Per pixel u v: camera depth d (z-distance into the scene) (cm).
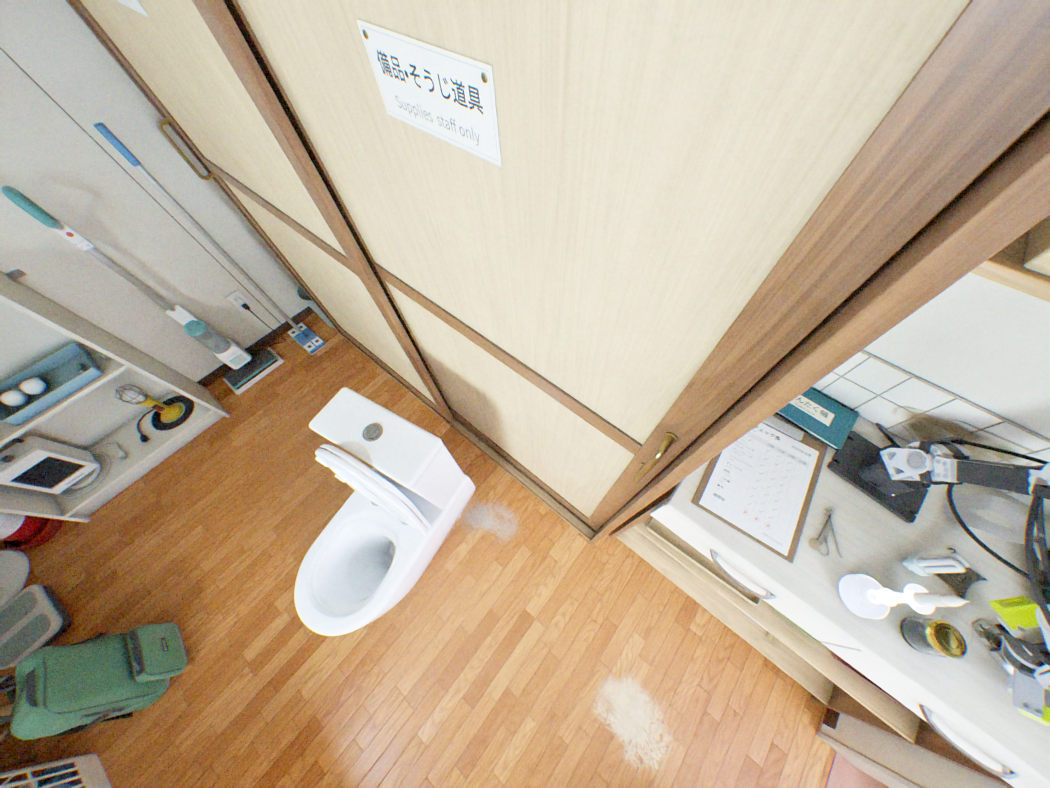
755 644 126.0
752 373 35.5
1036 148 14.6
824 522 73.9
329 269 111.0
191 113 88.4
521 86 30.6
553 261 44.1
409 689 128.0
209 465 170.0
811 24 18.1
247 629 137.6
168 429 168.0
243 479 166.5
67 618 138.3
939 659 62.6
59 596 143.9
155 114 126.1
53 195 118.8
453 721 123.6
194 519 157.9
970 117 16.6
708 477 78.4
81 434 159.9
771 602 80.4
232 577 146.4
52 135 112.4
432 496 102.8
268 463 170.1
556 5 24.7
